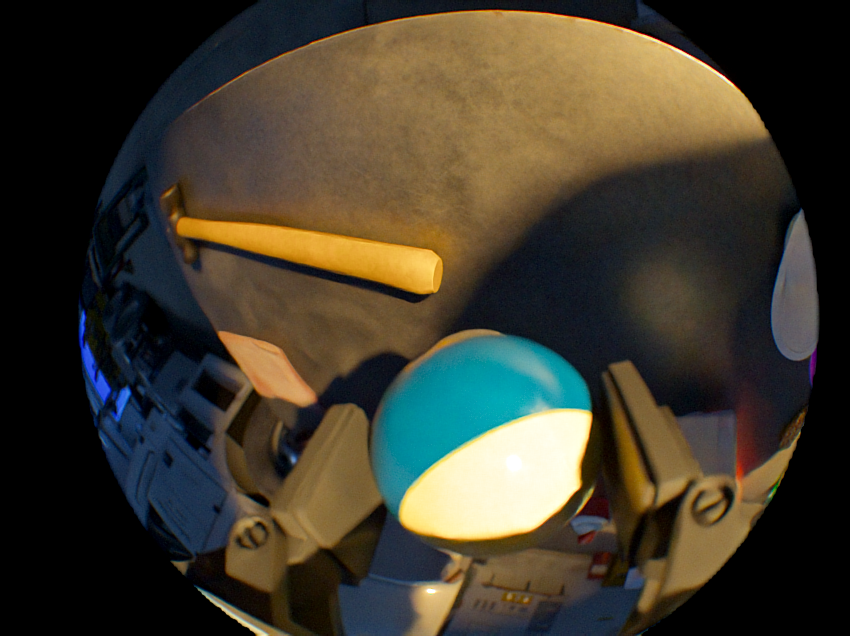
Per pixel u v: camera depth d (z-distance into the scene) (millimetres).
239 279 379
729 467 180
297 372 495
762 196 122
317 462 66
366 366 401
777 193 110
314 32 816
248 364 551
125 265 3012
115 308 3343
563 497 60
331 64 168
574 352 273
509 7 637
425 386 70
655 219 175
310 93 187
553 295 243
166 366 2424
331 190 243
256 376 571
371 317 333
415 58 156
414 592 1727
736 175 127
